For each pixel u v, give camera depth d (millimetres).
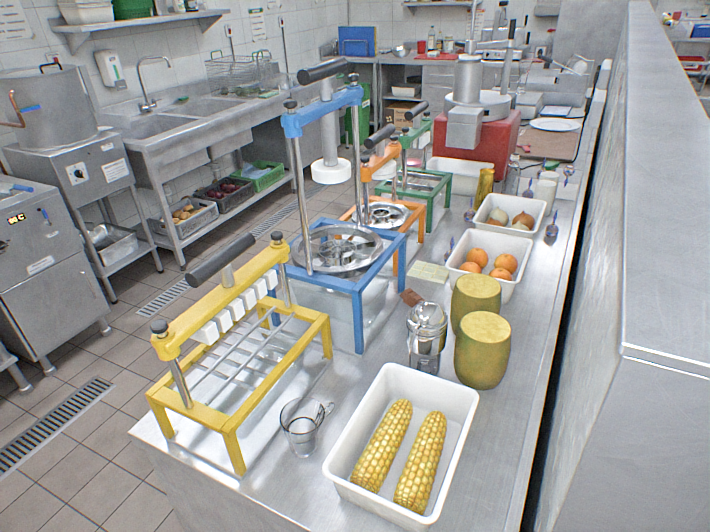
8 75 2202
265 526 829
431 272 1331
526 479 705
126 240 2836
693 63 2482
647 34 1536
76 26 2536
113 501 1721
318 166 969
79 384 2243
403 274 1205
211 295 780
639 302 329
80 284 2295
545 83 2850
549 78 3210
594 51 3949
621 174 661
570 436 505
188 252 3306
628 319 314
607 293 490
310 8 4824
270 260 873
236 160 4252
